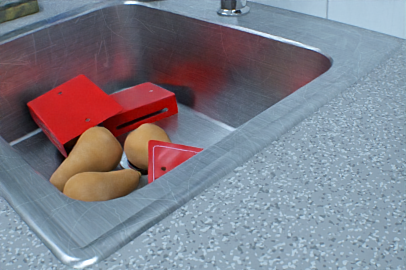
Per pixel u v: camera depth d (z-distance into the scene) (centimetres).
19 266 28.3
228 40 66.1
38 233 30.6
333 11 64.6
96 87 71.8
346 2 62.3
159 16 75.6
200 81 74.2
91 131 62.2
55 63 75.1
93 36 79.0
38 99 70.8
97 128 62.9
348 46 55.8
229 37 65.7
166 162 58.2
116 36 82.2
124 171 58.9
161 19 75.5
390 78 48.1
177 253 28.9
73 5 81.7
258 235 29.8
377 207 31.1
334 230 29.6
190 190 33.6
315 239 29.0
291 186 33.8
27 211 32.5
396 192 32.3
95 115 66.5
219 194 33.6
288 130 40.4
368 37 58.2
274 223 30.6
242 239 29.6
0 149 40.3
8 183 35.5
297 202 32.3
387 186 32.9
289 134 39.9
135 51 83.7
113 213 32.1
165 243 29.7
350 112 42.4
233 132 40.3
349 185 33.4
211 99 73.9
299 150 37.7
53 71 75.3
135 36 82.2
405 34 57.8
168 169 57.3
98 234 30.4
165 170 60.4
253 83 65.7
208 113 75.8
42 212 32.4
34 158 69.2
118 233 30.1
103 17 79.3
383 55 52.6
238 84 68.1
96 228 30.9
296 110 42.6
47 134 68.5
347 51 54.4
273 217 31.1
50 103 69.7
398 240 28.2
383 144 37.6
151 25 78.1
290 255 28.1
